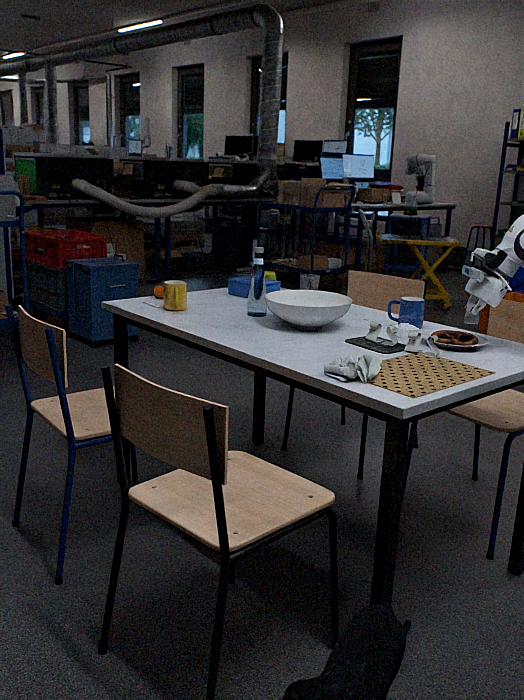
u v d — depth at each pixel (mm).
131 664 1773
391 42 9543
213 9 10502
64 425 2121
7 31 13429
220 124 12424
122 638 1867
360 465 2854
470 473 2958
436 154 9108
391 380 1722
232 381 4077
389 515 1650
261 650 1840
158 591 2075
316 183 7132
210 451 1380
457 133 8827
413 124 9311
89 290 4575
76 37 13828
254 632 1910
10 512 2500
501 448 3236
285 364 1837
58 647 1824
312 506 1675
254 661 1799
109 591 1770
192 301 2609
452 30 8665
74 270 4701
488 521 2559
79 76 16094
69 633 1879
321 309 2122
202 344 2088
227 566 1478
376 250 8489
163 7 10796
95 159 6707
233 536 1529
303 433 3330
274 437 3269
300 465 2976
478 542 2413
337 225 9938
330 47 10212
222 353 2084
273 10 7461
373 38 9600
